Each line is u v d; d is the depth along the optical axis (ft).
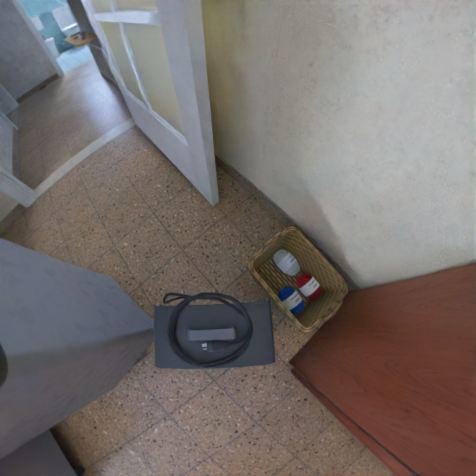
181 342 1.338
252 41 1.106
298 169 1.830
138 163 3.259
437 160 0.737
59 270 1.345
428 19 0.377
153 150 3.374
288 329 2.242
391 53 0.584
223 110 2.056
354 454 1.511
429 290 1.027
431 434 0.384
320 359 1.601
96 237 2.714
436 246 1.016
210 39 1.337
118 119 3.869
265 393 1.942
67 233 2.744
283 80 1.215
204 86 1.187
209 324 1.395
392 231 1.323
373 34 0.578
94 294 1.571
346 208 1.634
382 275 1.711
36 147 3.748
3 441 0.460
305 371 1.614
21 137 4.066
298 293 2.392
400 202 1.117
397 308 1.234
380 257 1.605
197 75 1.076
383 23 0.509
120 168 3.231
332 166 1.462
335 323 1.983
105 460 1.484
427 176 0.842
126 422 1.740
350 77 0.844
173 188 3.023
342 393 0.996
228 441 1.695
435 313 0.838
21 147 3.843
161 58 1.250
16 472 0.803
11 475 0.754
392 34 0.518
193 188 3.016
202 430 1.753
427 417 0.448
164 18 0.792
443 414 0.405
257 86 1.442
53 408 0.789
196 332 1.290
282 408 1.857
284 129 1.598
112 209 2.898
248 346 1.334
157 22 0.872
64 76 5.789
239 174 2.837
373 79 0.751
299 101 1.260
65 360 0.717
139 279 2.482
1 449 0.460
